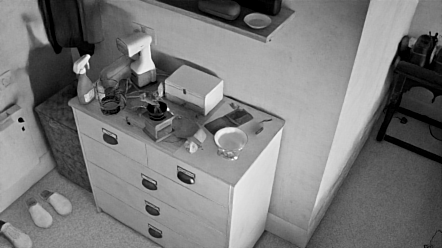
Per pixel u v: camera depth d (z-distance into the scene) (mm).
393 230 2667
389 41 2405
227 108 2119
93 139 2222
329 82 1842
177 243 2384
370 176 2978
